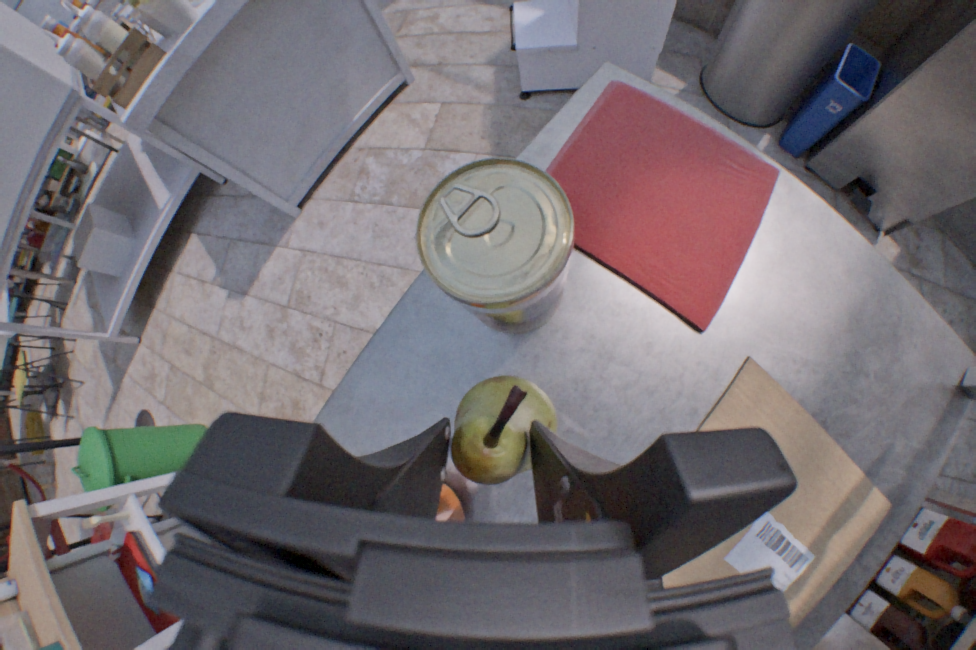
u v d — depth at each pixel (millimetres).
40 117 633
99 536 975
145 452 985
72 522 1798
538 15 948
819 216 197
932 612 392
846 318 185
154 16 464
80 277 2041
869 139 614
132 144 1635
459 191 149
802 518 174
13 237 747
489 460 115
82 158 1743
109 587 680
